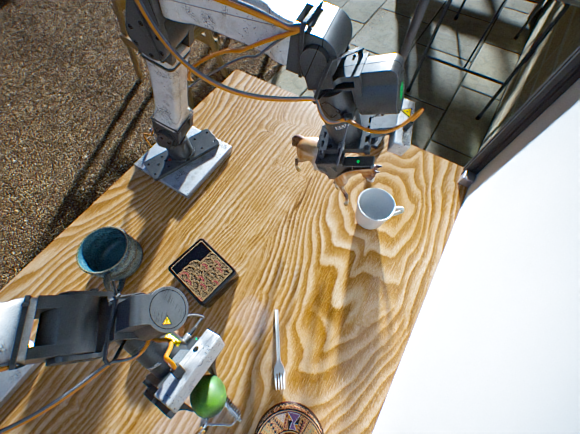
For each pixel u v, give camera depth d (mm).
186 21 367
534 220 371
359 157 468
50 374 541
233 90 342
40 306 307
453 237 634
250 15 329
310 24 325
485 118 1869
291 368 543
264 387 529
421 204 705
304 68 345
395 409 461
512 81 1924
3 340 279
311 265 635
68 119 1884
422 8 489
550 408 218
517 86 1724
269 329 575
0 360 275
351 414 510
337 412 511
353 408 514
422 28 2327
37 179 1667
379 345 561
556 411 213
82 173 1683
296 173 749
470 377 327
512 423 243
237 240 664
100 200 715
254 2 325
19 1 2551
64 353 302
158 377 389
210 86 2023
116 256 639
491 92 1979
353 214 693
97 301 351
